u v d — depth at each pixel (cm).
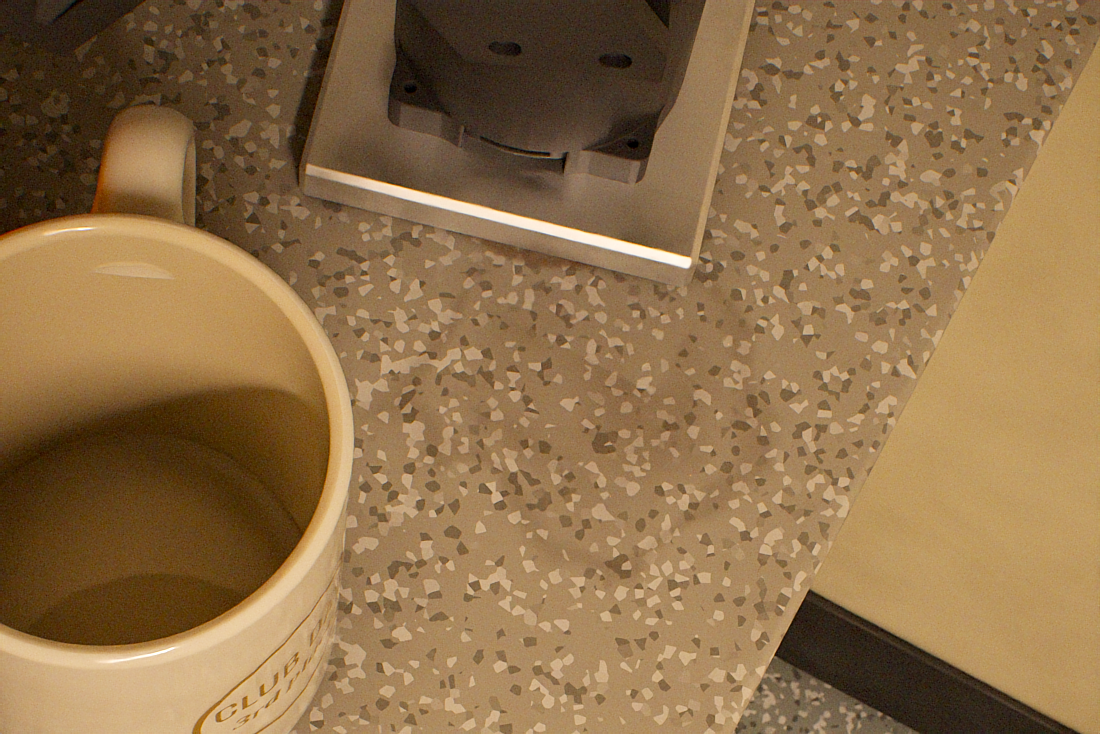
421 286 58.0
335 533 46.8
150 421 55.0
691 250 57.6
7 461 54.2
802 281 59.2
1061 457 118.1
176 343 51.3
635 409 57.8
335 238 58.1
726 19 59.3
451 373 57.6
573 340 58.1
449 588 56.2
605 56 51.1
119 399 53.9
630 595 56.7
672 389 58.1
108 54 58.7
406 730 55.3
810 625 146.6
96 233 47.2
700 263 59.0
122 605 54.6
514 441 57.3
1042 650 136.7
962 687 144.1
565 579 56.6
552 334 58.1
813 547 57.5
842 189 59.9
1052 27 61.7
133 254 48.0
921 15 61.4
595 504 57.1
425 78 56.4
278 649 48.1
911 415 121.3
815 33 60.9
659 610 56.7
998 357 113.2
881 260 59.5
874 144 60.3
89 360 52.0
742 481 57.7
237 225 57.9
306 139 58.7
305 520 54.2
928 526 130.4
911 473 126.4
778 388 58.4
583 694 55.9
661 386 58.1
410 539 56.4
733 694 56.3
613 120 56.1
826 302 59.1
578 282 58.5
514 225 57.5
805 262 59.3
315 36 59.4
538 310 58.2
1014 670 140.5
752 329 58.7
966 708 146.3
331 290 57.8
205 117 58.5
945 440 121.9
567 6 49.1
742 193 59.6
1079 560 125.9
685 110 58.5
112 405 54.2
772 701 152.4
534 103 54.8
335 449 46.5
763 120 60.1
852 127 60.3
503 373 57.7
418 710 55.4
